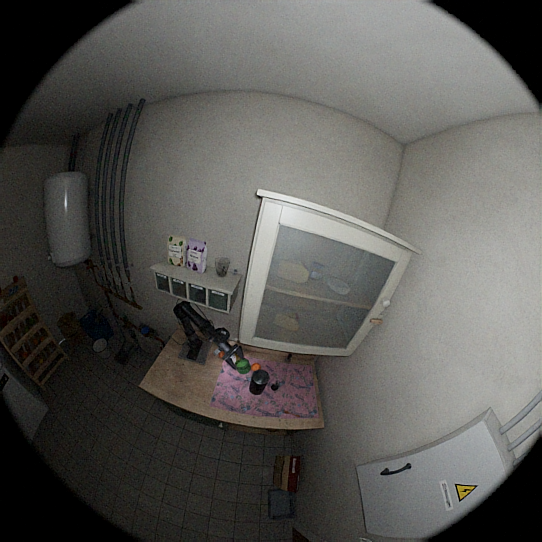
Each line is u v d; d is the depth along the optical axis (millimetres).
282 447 836
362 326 568
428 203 405
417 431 182
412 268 482
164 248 770
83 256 574
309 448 625
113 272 845
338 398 667
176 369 715
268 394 770
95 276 795
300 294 507
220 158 586
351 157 576
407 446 171
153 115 410
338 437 481
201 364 828
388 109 319
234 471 523
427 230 416
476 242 207
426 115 226
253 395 740
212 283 673
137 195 622
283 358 1081
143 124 423
